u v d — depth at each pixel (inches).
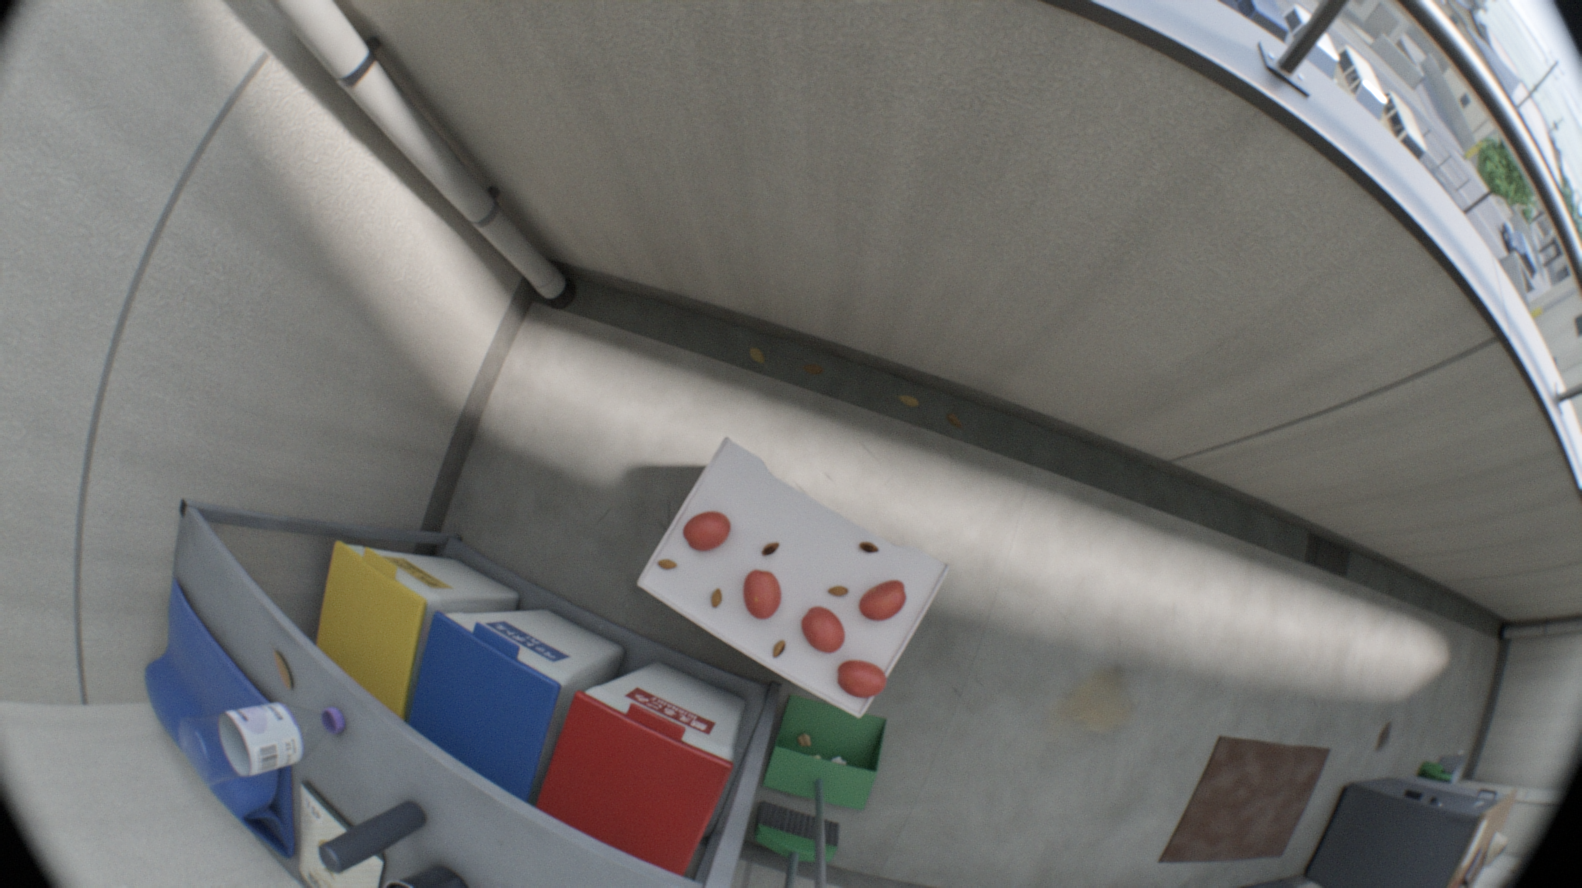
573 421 56.23
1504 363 9.78
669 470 54.44
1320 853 31.95
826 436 54.36
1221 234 19.13
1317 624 44.28
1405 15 5.19
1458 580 33.17
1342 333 19.00
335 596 32.93
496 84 27.41
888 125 22.88
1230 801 39.98
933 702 47.55
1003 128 20.23
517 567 52.84
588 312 59.27
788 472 53.74
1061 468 52.25
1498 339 9.24
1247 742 41.74
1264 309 21.65
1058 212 23.71
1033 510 51.35
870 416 54.58
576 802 28.95
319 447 34.42
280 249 25.80
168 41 10.13
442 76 27.26
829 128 24.50
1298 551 47.17
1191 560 48.56
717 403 55.78
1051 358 38.56
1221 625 46.33
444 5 20.50
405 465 46.11
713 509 37.84
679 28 20.48
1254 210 16.68
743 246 39.98
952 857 42.95
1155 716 44.74
